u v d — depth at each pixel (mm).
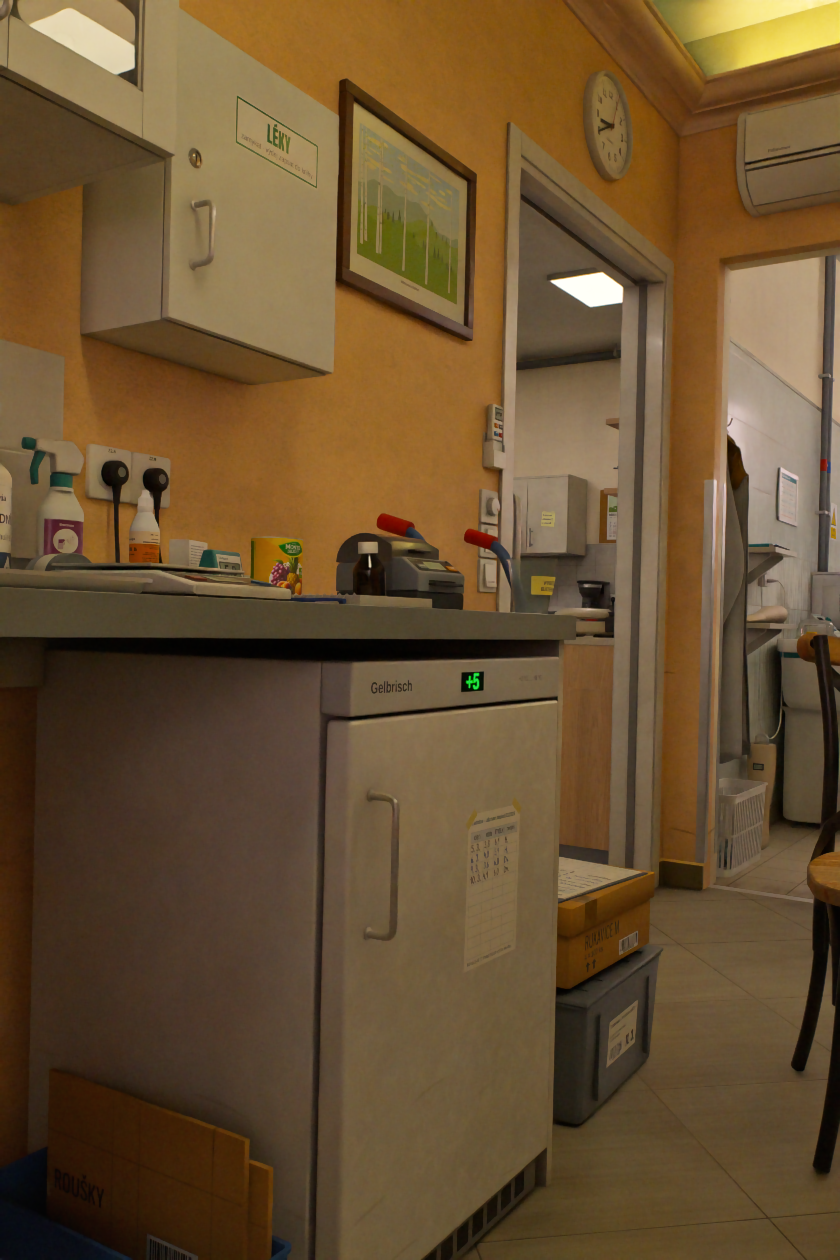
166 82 1322
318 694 1245
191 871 1349
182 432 1797
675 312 3766
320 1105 1238
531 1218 1611
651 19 3188
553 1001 1709
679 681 3748
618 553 3739
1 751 1518
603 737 3881
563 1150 1824
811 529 5524
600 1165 1776
